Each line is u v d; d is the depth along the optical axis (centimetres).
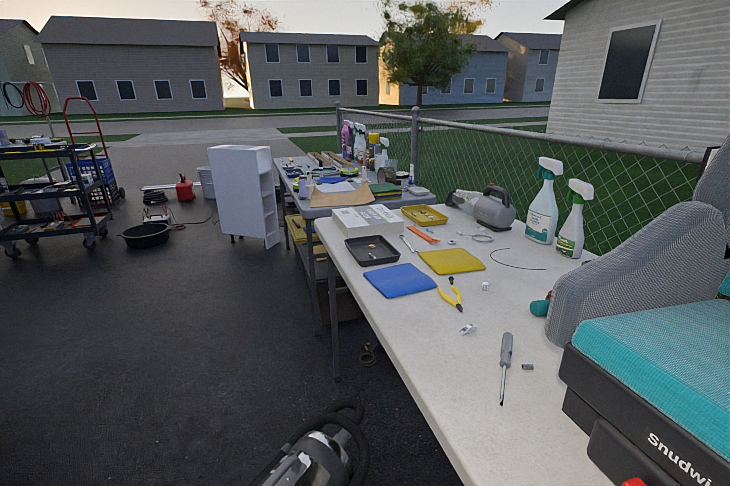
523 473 48.4
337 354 160.0
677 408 37.7
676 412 37.7
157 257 296.2
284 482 96.4
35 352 188.1
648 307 53.7
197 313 219.3
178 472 127.0
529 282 96.3
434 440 137.1
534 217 120.0
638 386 41.3
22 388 164.9
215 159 291.9
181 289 246.8
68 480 125.0
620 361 43.4
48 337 199.6
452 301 86.2
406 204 172.5
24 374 173.2
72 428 144.6
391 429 141.9
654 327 48.0
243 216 303.5
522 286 94.4
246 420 146.8
